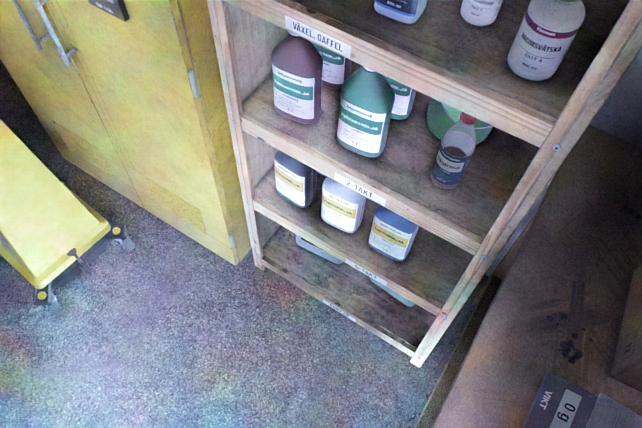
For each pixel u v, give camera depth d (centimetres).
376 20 86.1
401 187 112.7
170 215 186.4
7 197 150.4
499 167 116.0
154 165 158.8
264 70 126.1
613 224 102.1
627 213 103.4
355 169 114.9
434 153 117.6
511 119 78.6
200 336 180.4
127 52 116.7
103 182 203.4
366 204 152.8
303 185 141.3
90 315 183.4
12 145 143.7
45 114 181.8
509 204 92.4
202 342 179.3
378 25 85.5
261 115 122.2
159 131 138.4
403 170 115.0
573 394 81.9
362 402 170.4
